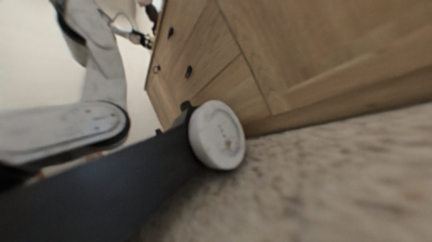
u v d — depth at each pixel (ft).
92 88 0.898
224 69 1.261
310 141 0.700
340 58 0.643
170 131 0.735
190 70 1.559
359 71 0.599
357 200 0.295
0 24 2.395
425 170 0.277
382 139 0.441
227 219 0.443
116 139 0.884
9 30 2.469
